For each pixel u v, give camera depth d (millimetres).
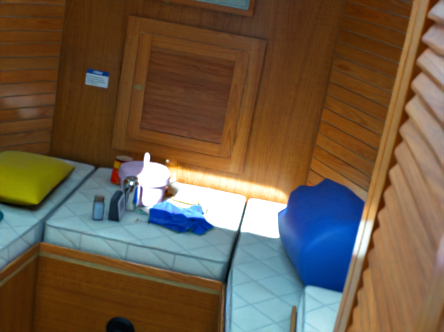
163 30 2930
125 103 3040
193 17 2913
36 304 2529
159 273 2430
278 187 3076
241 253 2503
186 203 2841
